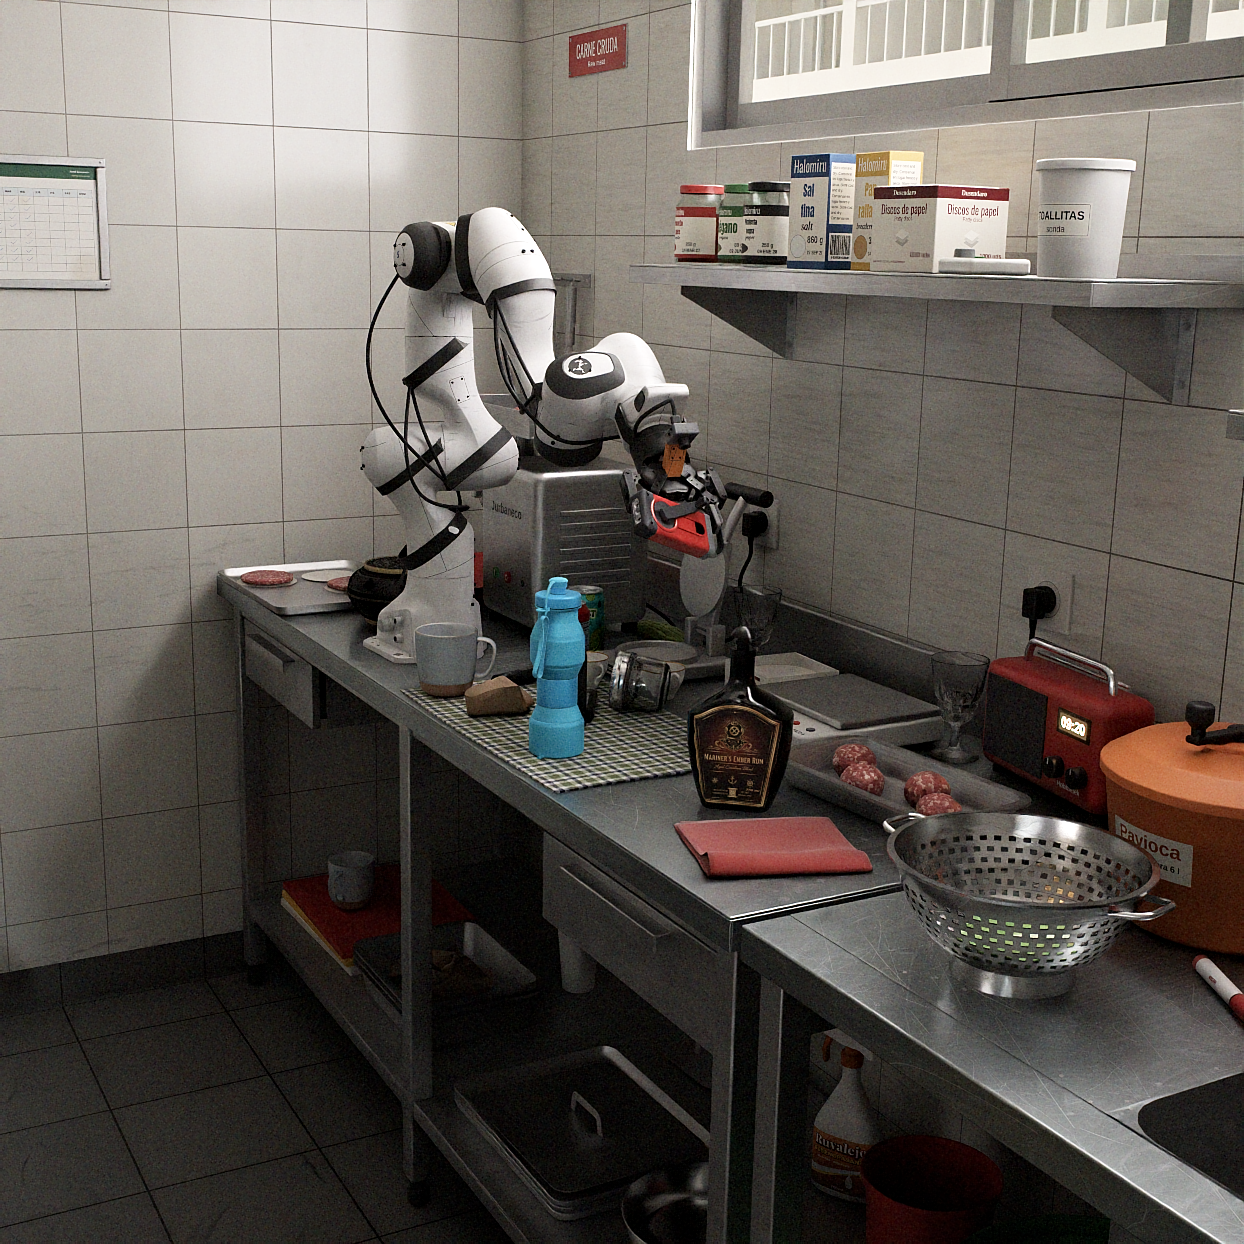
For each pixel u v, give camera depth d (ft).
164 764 11.243
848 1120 7.897
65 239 10.229
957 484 7.791
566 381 7.430
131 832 11.229
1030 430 7.324
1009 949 4.806
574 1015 9.845
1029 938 4.764
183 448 10.865
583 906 6.789
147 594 10.948
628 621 9.606
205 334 10.782
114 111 10.231
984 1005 4.927
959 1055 4.614
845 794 6.591
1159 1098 4.400
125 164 10.326
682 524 7.119
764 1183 5.624
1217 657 6.507
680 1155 8.162
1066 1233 6.152
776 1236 5.631
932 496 7.961
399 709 8.187
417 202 11.293
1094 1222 6.146
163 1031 10.922
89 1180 9.171
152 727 11.150
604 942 6.647
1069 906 4.682
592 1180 7.926
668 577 10.090
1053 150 7.049
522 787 6.953
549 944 10.846
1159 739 5.578
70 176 10.168
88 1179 9.181
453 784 12.355
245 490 11.125
